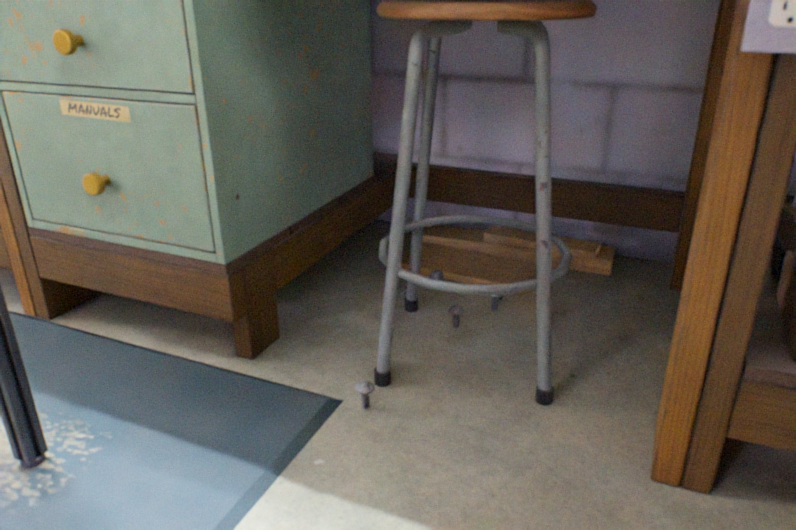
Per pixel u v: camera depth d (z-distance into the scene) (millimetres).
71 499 827
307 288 1416
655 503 827
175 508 812
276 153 1118
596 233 1582
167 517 799
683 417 809
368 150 1455
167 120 969
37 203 1166
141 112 984
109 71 979
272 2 1039
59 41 953
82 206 1119
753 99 648
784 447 772
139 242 1095
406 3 849
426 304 1343
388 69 1641
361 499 837
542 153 900
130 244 1106
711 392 783
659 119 1427
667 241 1520
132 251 1111
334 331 1241
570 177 1556
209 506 815
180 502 822
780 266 953
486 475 877
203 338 1220
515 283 957
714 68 1206
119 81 979
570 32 1434
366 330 1244
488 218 1227
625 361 1137
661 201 1434
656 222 1455
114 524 788
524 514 812
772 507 818
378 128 1715
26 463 875
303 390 1058
